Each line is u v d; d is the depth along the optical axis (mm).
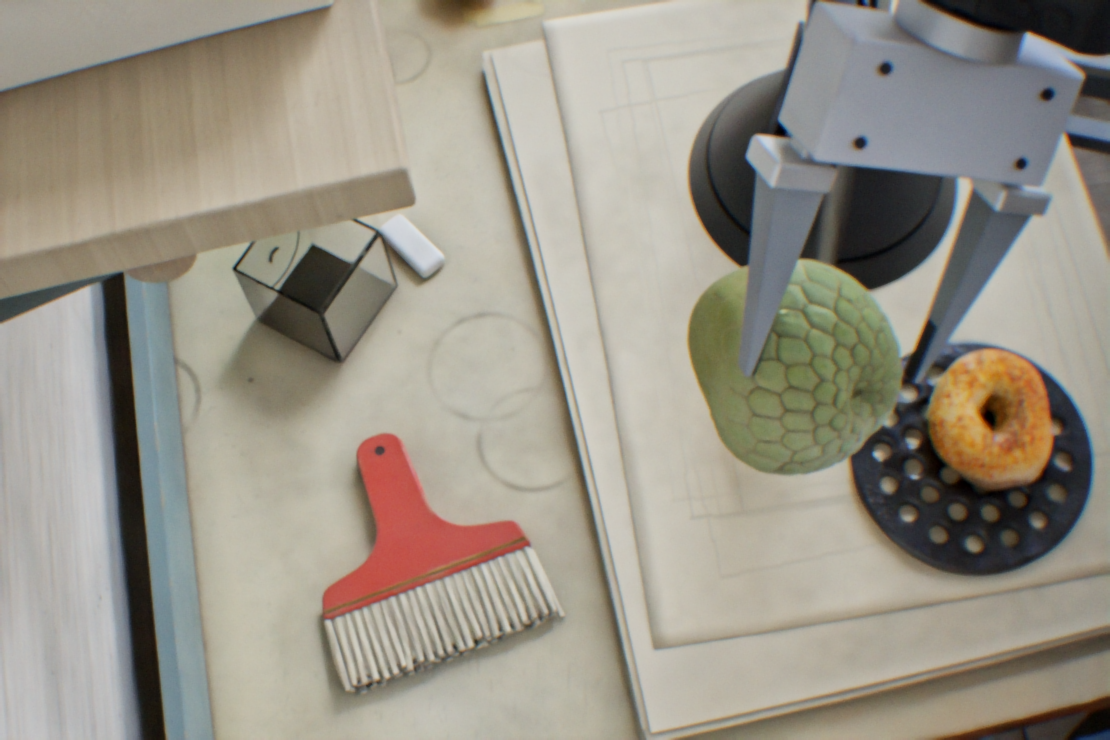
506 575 1070
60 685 920
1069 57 1267
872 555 1023
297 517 1134
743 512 1053
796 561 1032
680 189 1164
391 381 1165
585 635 1059
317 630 1097
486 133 1239
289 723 1073
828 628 1010
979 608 995
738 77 1196
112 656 1041
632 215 1163
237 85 468
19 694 846
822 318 721
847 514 1038
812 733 1002
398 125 452
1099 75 1268
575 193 1181
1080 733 1222
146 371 1125
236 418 1176
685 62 1211
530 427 1129
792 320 724
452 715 1054
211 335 1210
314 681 1082
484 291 1181
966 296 714
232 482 1155
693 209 1155
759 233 680
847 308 725
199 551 1138
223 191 453
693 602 1035
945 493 1022
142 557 1175
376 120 453
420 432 1144
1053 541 993
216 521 1145
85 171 465
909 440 1050
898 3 633
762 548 1040
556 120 1211
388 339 1180
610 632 1057
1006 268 1088
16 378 957
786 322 724
